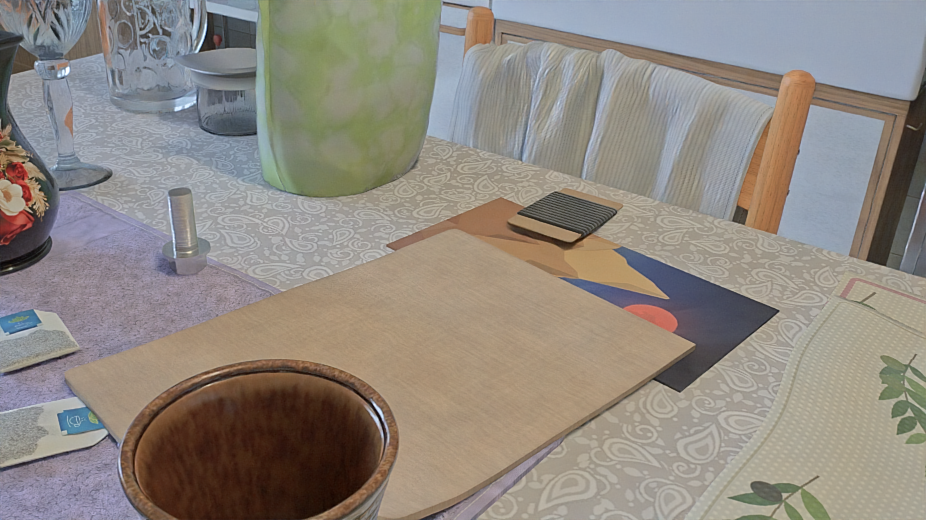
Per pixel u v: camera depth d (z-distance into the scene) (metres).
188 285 0.569
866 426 0.453
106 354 0.496
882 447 0.439
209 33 3.130
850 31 1.518
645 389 0.494
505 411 0.458
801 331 0.555
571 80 0.909
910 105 1.531
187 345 0.500
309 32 0.625
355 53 0.645
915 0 1.439
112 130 0.829
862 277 0.608
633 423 0.466
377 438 0.298
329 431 0.323
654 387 0.496
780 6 1.571
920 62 1.472
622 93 0.893
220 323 0.522
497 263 0.607
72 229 0.633
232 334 0.512
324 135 0.671
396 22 0.662
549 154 0.934
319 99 0.653
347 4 0.625
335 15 0.623
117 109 0.883
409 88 0.698
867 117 1.573
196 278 0.577
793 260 0.640
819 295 0.597
